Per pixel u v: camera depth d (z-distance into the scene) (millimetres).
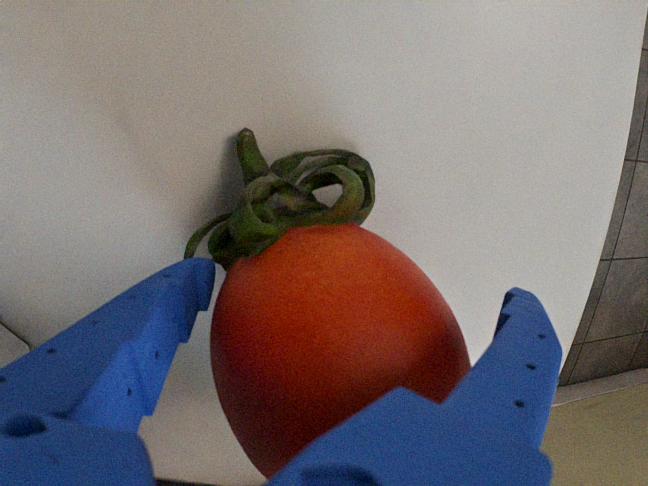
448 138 120
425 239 133
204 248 125
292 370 77
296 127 114
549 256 141
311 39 105
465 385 61
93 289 127
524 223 135
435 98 115
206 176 117
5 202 111
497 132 121
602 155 128
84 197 114
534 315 80
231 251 106
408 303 83
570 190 132
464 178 126
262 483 174
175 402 149
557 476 1184
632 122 1103
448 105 116
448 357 83
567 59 113
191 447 160
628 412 1391
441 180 125
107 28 96
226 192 119
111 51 99
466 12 105
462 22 106
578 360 1488
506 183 128
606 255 1294
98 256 122
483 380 62
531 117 120
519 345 71
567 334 159
